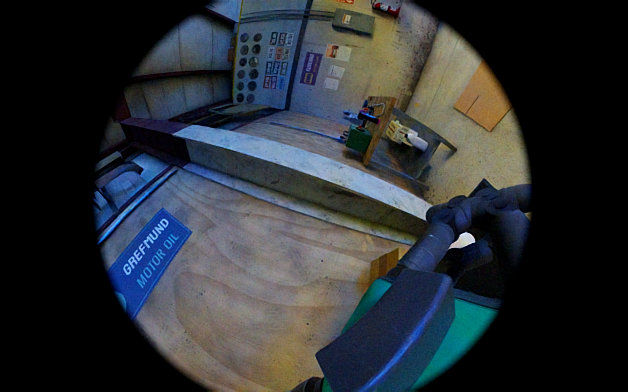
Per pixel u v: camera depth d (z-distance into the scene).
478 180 0.576
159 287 0.274
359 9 0.923
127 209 0.394
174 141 0.730
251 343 0.276
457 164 0.818
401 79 1.642
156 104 1.210
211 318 0.293
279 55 1.792
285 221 0.695
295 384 0.193
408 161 1.407
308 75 2.041
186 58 1.234
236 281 0.430
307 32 1.407
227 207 0.664
